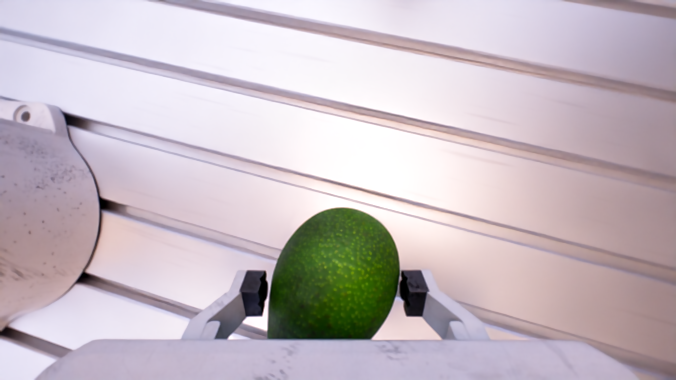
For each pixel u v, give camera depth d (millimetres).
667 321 175
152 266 210
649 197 182
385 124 214
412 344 103
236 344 104
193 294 206
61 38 233
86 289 214
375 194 210
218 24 220
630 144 185
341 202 200
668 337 175
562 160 200
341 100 206
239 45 217
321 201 202
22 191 177
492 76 197
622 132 186
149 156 217
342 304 128
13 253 172
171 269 209
